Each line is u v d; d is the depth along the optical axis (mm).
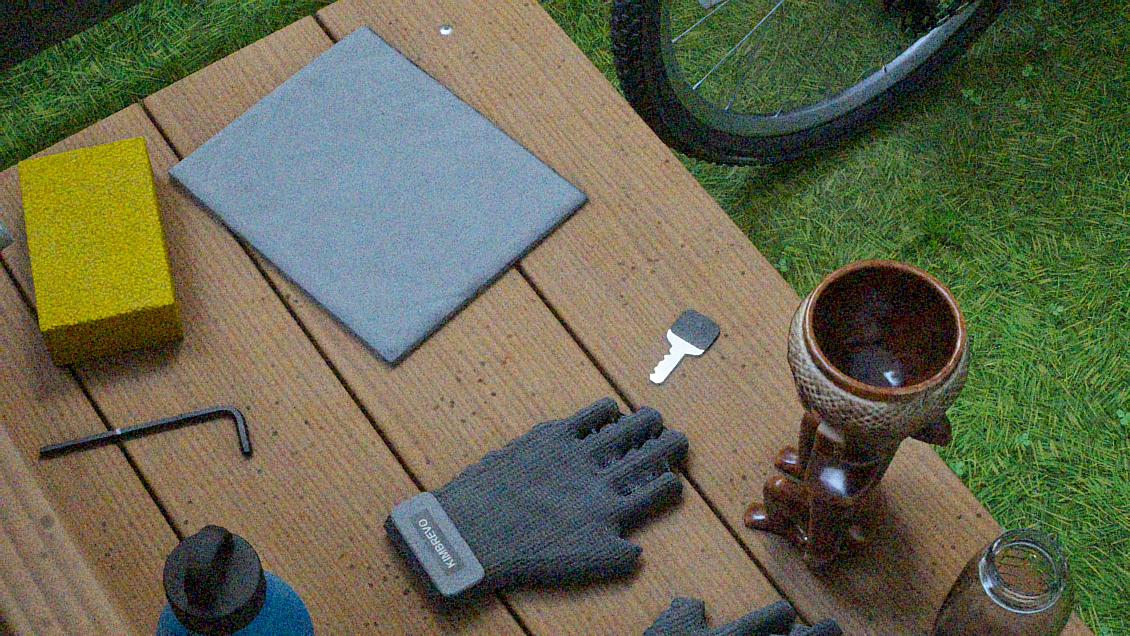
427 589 1090
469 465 1121
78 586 366
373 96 1262
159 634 911
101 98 2272
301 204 1220
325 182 1228
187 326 1181
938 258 2168
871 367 1011
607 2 2357
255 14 2338
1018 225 2210
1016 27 2353
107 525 1115
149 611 1090
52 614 363
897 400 941
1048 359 2124
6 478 376
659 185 1239
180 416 1145
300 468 1136
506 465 1118
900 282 986
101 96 2273
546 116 1264
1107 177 2246
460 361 1173
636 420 1135
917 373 1001
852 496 1022
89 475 1131
